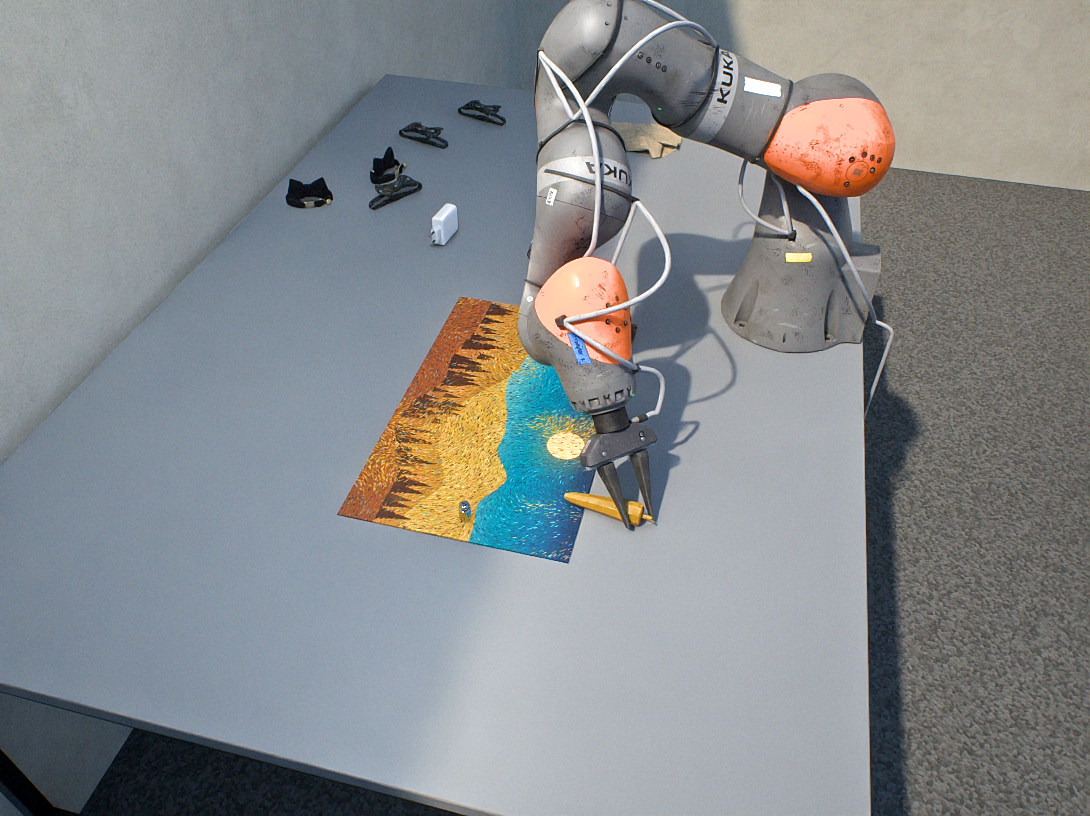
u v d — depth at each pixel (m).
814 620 1.145
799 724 1.038
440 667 1.089
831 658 1.104
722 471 1.339
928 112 3.586
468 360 1.524
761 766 1.000
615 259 1.234
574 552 1.222
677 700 1.059
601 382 1.168
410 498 1.289
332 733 1.024
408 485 1.308
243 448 1.365
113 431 1.390
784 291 1.504
